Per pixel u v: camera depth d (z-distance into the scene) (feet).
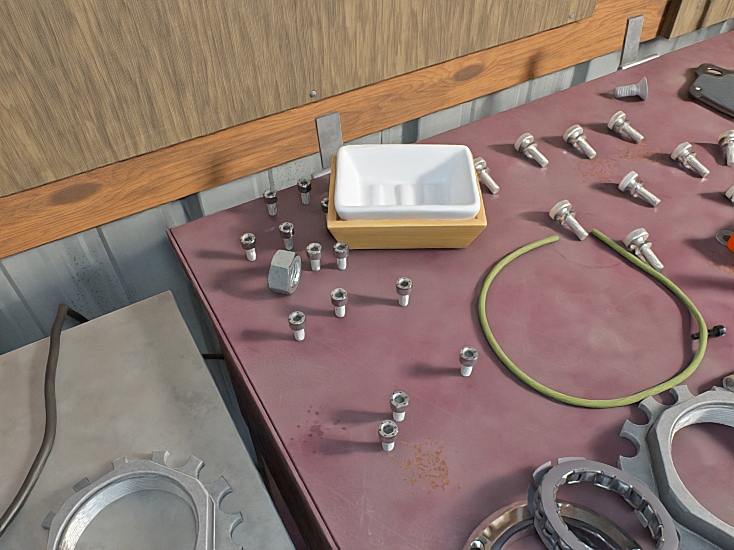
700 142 1.986
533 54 2.561
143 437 1.412
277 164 2.246
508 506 1.141
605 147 1.974
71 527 1.218
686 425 1.277
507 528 1.101
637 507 1.131
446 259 1.632
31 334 2.337
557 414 1.306
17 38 1.526
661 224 1.717
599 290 1.549
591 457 1.238
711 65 2.281
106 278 2.348
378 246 1.639
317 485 1.204
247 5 1.767
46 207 1.896
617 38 2.771
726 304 1.512
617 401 1.308
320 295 1.549
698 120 2.075
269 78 1.953
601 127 2.053
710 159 1.923
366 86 2.226
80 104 1.705
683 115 2.097
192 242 1.690
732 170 1.882
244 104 1.967
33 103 1.641
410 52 2.172
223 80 1.877
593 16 2.600
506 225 1.722
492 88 2.566
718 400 1.238
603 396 1.335
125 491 1.302
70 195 1.911
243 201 2.437
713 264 1.607
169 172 2.038
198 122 1.924
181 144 1.995
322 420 1.303
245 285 1.576
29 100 1.632
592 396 1.336
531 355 1.413
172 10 1.671
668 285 1.543
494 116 2.108
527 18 2.352
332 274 1.599
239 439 1.405
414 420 1.301
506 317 1.492
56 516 1.211
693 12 2.834
